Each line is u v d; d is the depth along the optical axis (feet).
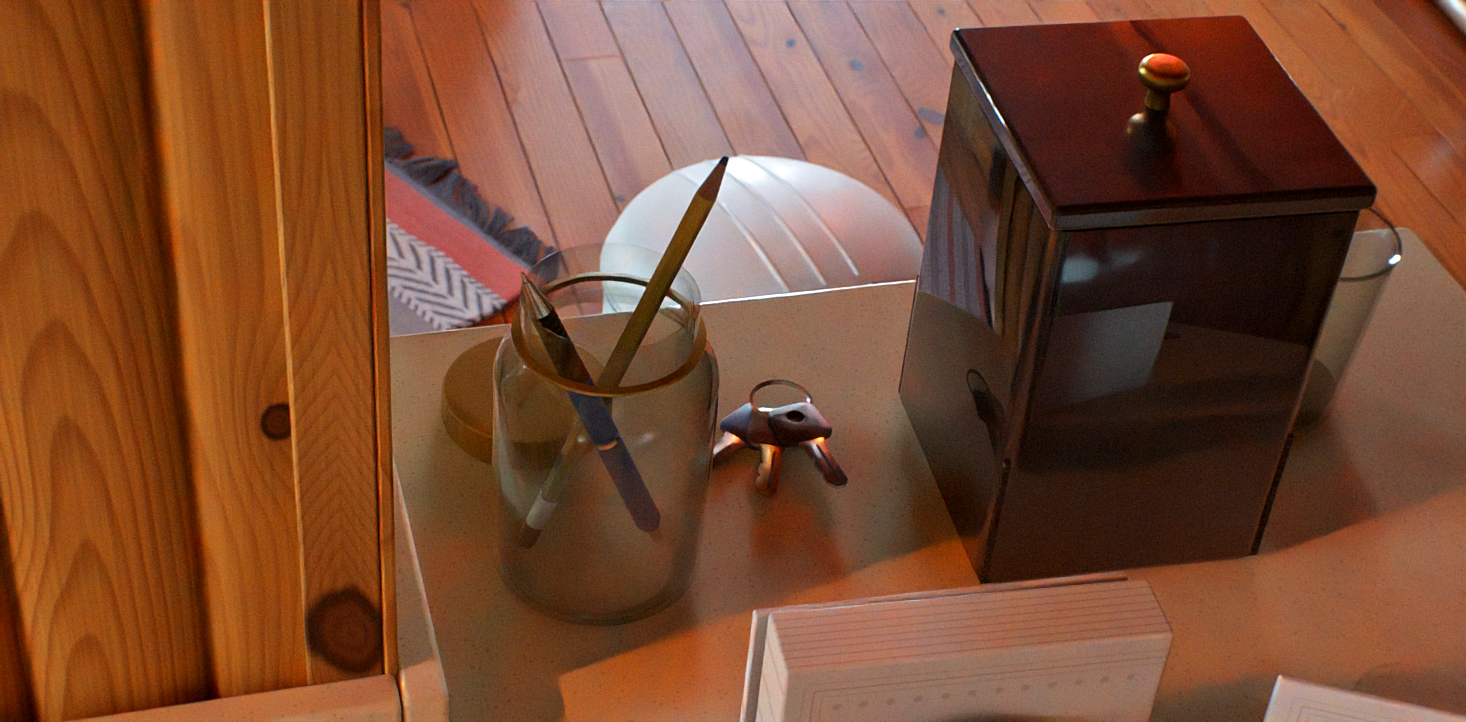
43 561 2.162
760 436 2.850
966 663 2.049
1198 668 2.602
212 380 2.079
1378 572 2.758
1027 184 2.391
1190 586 2.711
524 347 2.415
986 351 2.576
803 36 9.507
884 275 5.702
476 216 8.245
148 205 1.946
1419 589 2.739
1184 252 2.399
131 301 1.998
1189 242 2.392
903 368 2.925
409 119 8.756
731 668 2.544
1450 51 9.842
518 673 2.512
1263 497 2.685
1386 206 8.804
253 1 1.840
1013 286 2.469
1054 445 2.546
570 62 9.190
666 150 8.722
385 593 2.292
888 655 2.033
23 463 2.080
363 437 2.151
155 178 1.946
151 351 2.040
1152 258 2.395
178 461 2.142
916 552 2.722
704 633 2.585
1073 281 2.391
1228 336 2.496
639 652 2.553
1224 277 2.436
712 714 2.486
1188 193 2.362
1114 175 2.379
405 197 8.305
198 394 2.087
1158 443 2.582
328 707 2.322
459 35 9.293
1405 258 3.311
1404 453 2.947
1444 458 2.945
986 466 2.608
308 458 2.148
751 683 2.140
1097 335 2.450
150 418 2.088
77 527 2.145
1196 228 2.381
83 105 1.858
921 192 8.627
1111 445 2.567
